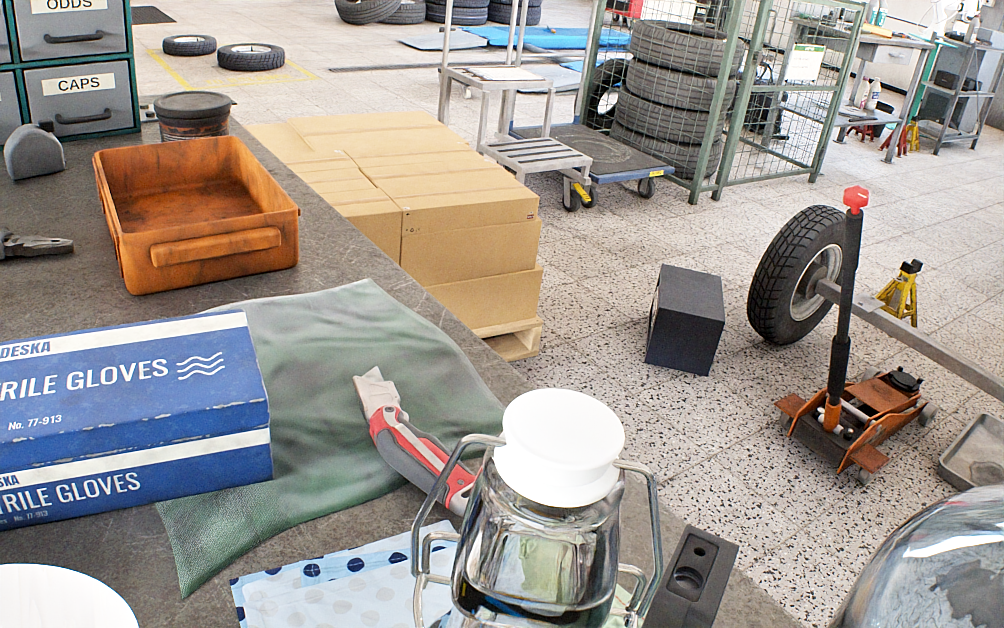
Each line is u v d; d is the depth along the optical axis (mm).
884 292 2562
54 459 383
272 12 6972
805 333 2390
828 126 3833
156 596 377
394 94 4540
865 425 1826
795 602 1454
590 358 2172
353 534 436
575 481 130
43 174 846
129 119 995
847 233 1315
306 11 7181
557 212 3126
